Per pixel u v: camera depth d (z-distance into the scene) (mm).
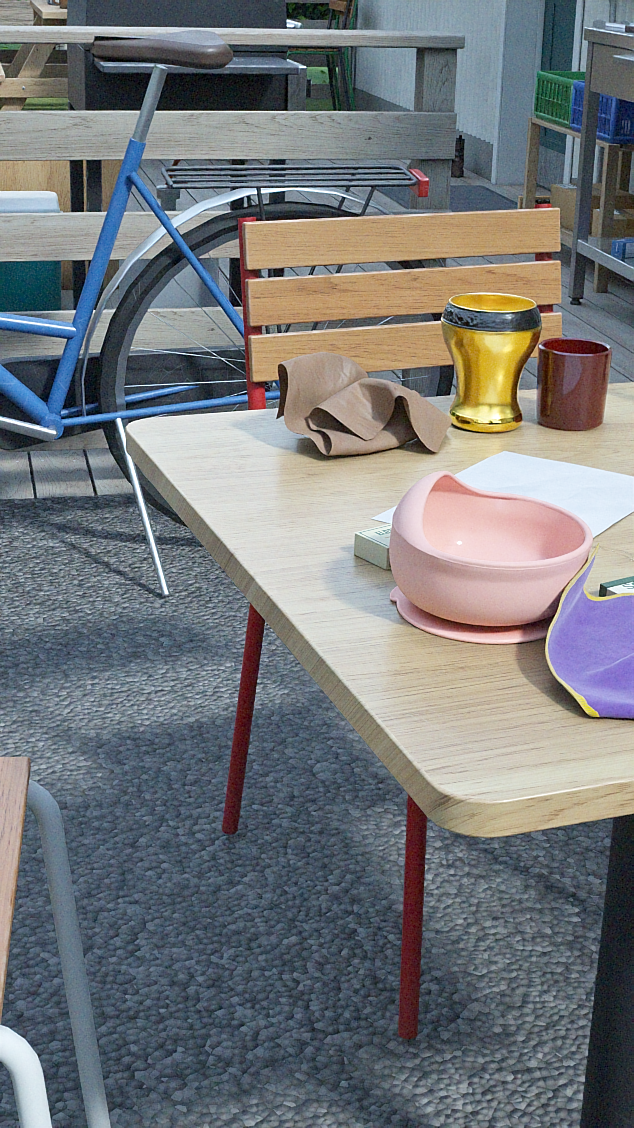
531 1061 1772
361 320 3472
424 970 1924
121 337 2939
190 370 3063
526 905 2058
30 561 3114
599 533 1177
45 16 7757
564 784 828
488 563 960
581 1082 1741
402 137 3349
